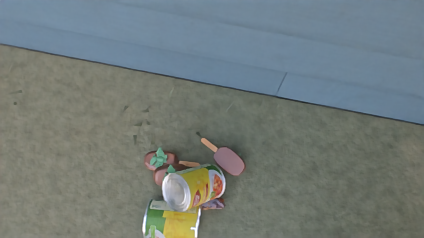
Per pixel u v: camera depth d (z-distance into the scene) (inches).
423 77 22.38
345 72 23.63
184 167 26.65
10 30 27.95
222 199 26.50
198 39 23.28
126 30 23.97
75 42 27.74
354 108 29.17
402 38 18.76
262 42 22.16
